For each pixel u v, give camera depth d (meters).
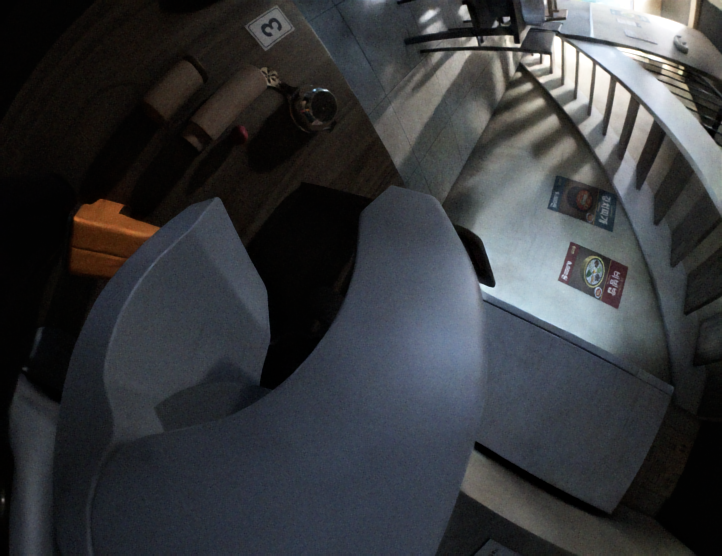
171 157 0.200
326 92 0.276
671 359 0.886
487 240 1.888
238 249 0.092
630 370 0.688
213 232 0.070
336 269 0.483
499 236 1.851
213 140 0.208
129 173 0.169
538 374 0.895
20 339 0.093
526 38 0.871
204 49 0.163
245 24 0.176
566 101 1.904
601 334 1.245
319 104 0.278
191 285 0.060
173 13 0.112
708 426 0.515
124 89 0.123
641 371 0.655
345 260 0.492
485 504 0.475
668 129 0.625
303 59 0.254
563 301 1.454
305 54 0.251
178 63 0.138
